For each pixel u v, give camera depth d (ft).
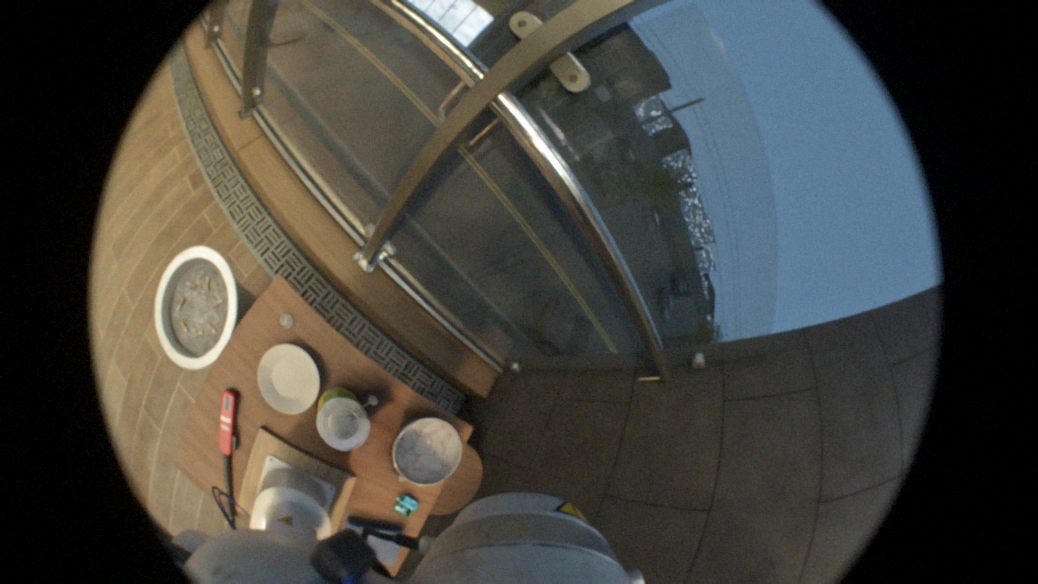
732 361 1.670
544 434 2.606
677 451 1.531
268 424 0.693
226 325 0.779
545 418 2.776
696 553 0.759
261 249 2.080
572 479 1.970
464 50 0.714
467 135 1.210
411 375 3.534
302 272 2.551
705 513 0.973
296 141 2.177
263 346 0.773
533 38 0.583
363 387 1.145
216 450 0.388
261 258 2.080
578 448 2.205
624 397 2.300
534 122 0.957
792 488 0.555
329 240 2.458
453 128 1.053
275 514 0.368
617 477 1.717
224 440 0.433
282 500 0.466
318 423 0.705
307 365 0.908
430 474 1.168
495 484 2.426
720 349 1.844
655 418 1.901
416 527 1.075
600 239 1.267
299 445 0.787
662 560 0.881
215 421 0.445
